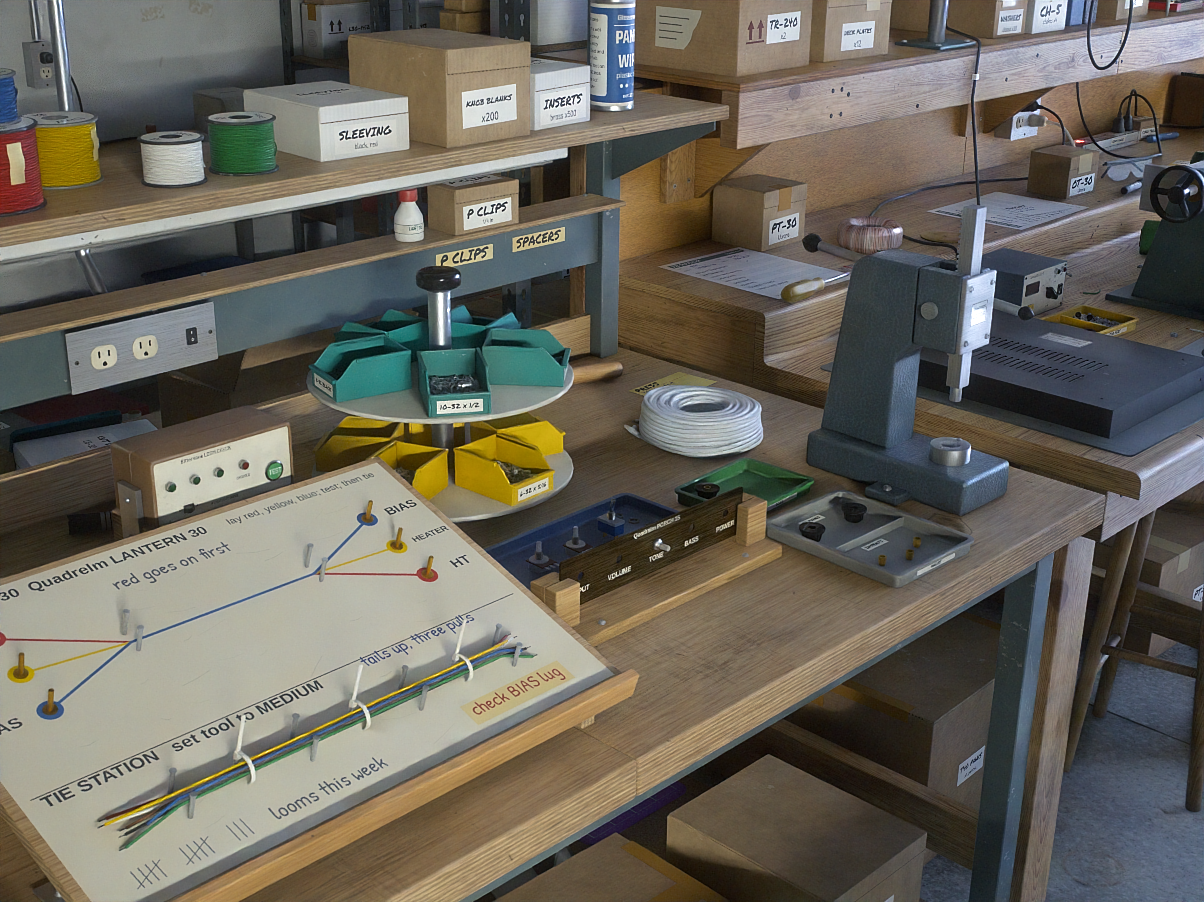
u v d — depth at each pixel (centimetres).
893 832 232.5
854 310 205.0
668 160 281.8
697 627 170.9
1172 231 282.9
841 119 265.6
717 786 243.1
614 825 260.0
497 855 135.2
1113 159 376.3
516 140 202.1
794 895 221.2
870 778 266.0
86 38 417.6
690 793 269.3
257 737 136.0
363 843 133.9
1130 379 236.3
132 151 415.1
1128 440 224.5
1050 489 208.1
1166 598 328.6
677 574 179.6
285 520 160.7
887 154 334.2
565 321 252.4
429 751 139.4
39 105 413.2
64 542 189.1
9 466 230.3
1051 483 210.0
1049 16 312.6
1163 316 283.8
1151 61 341.0
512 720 145.0
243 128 177.9
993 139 363.5
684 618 172.8
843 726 281.8
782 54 258.9
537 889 222.2
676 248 291.1
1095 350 249.4
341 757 136.4
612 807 145.5
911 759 273.3
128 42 426.5
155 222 174.3
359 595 154.1
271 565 154.6
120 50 425.4
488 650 149.7
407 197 216.3
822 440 211.5
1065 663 235.0
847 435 211.3
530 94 207.6
